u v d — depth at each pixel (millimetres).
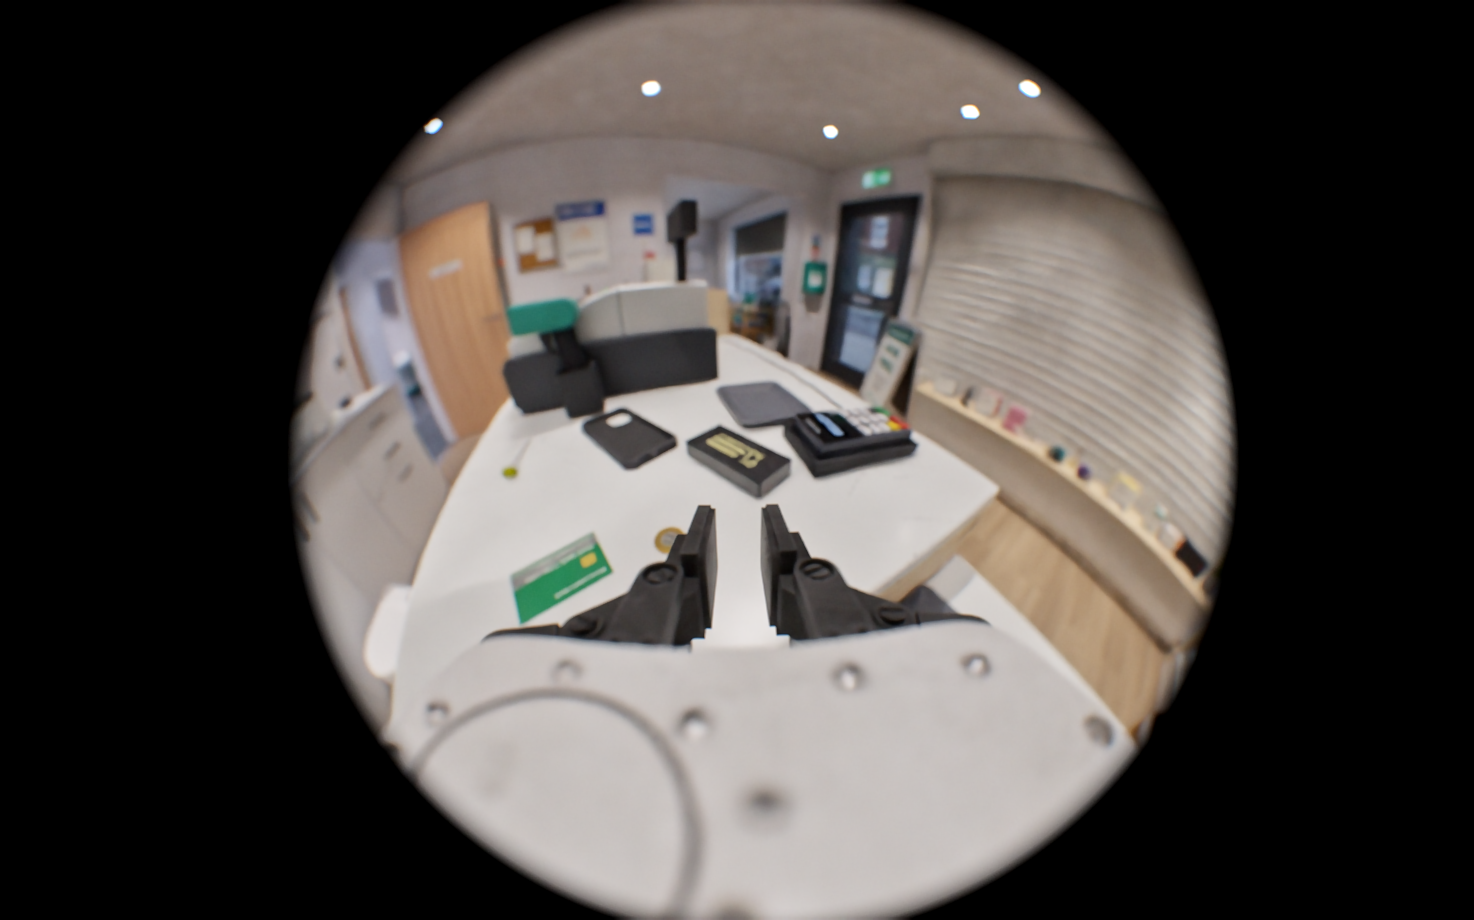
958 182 1329
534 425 377
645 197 1796
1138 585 710
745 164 1942
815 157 1955
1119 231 552
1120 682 484
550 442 339
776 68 735
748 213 4007
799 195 2353
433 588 144
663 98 971
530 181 1243
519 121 707
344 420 412
